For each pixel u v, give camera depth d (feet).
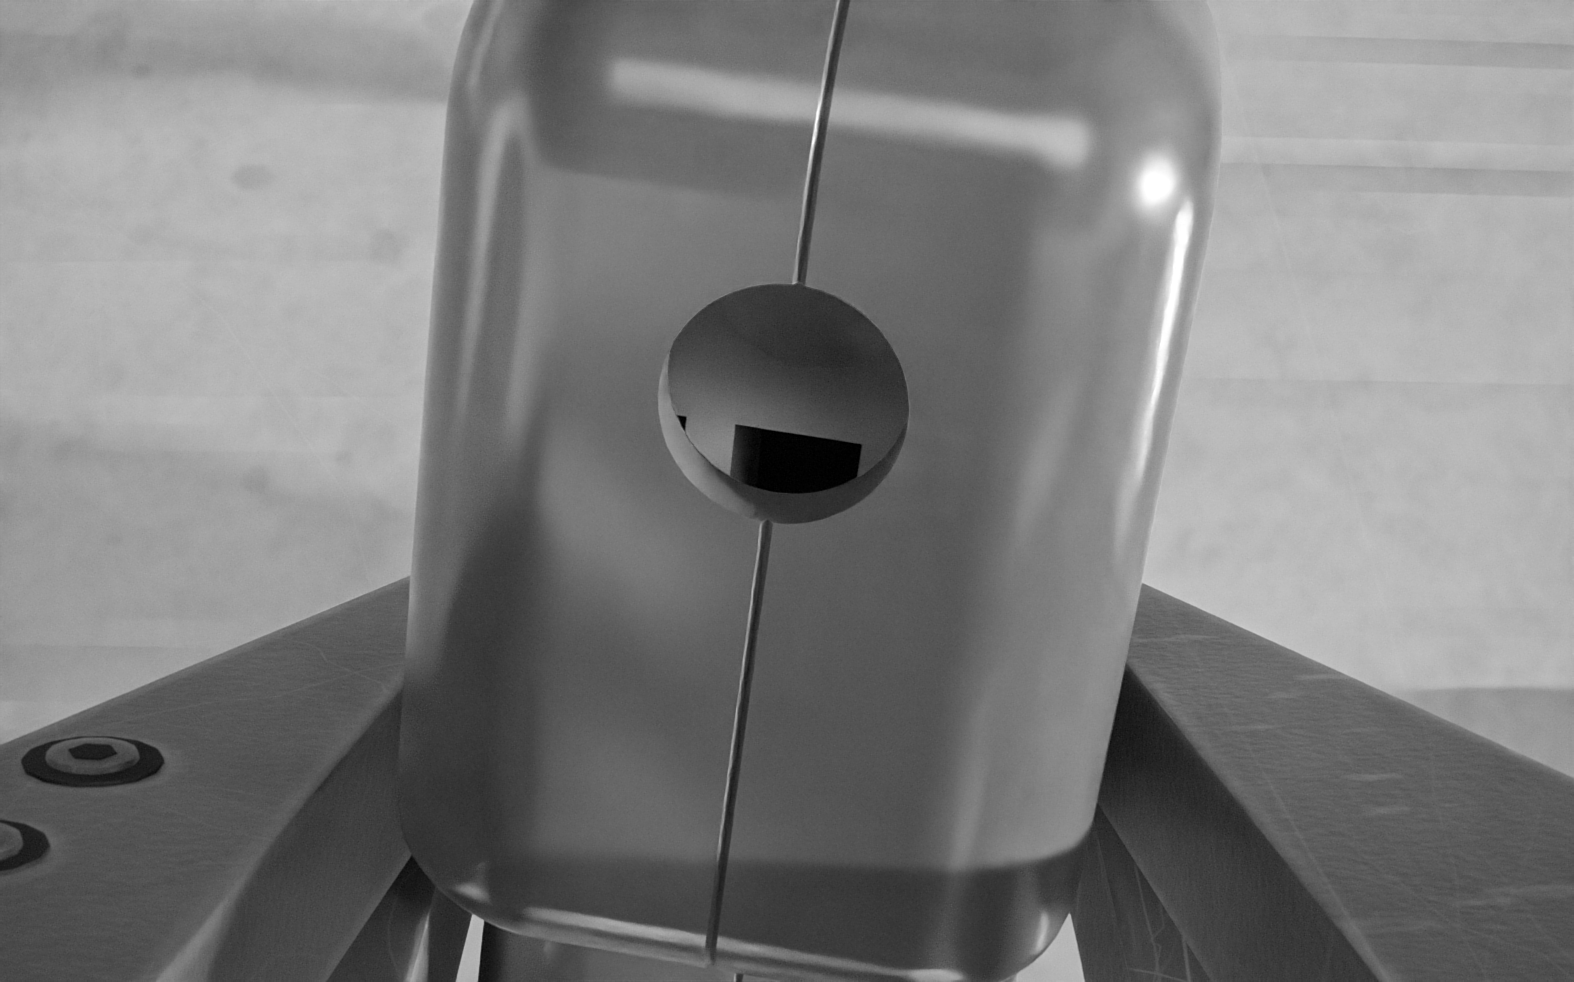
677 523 0.286
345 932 0.351
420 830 0.314
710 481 0.287
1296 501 0.599
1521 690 0.587
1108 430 0.280
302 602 0.600
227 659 0.384
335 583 0.601
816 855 0.301
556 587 0.291
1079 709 0.297
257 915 0.305
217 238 0.621
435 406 0.294
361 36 0.632
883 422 0.317
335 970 0.398
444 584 0.299
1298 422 0.603
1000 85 0.268
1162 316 0.278
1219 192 0.616
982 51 0.269
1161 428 0.287
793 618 0.289
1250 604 0.594
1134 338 0.277
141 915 0.284
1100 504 0.284
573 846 0.305
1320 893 0.297
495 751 0.302
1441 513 0.597
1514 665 0.589
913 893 0.302
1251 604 0.594
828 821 0.299
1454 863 0.305
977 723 0.292
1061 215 0.268
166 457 0.609
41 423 0.611
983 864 0.301
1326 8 0.626
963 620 0.287
